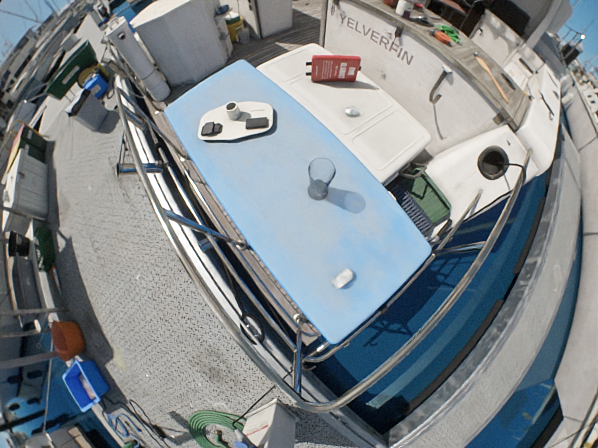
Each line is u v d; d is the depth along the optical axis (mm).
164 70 1285
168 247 1227
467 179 802
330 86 959
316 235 653
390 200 674
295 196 677
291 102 751
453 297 401
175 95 1479
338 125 909
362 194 678
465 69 541
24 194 913
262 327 1127
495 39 1132
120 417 922
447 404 988
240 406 1031
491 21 973
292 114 739
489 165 723
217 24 1147
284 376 1030
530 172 537
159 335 1115
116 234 1255
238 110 682
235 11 1396
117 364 1048
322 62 827
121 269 1195
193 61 1285
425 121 971
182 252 425
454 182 861
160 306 1153
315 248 646
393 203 672
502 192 685
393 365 374
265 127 703
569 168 1419
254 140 717
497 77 547
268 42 1599
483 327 1384
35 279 858
